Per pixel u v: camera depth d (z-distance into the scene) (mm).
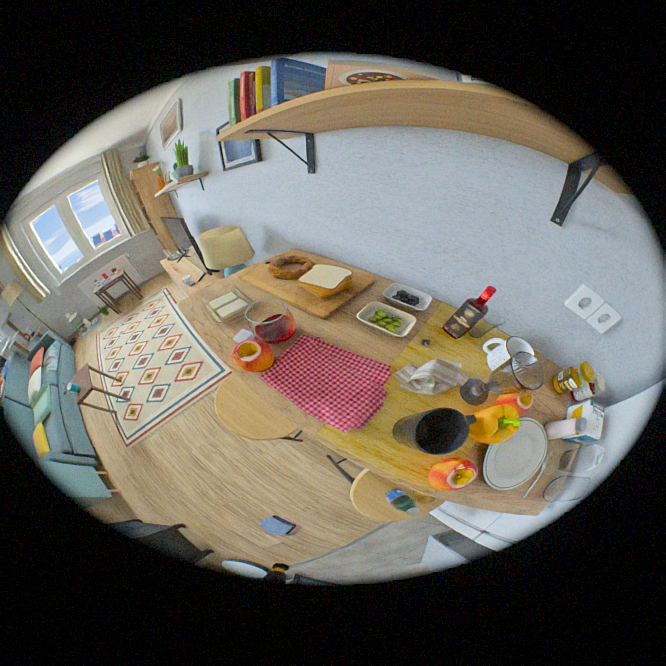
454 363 330
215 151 469
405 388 319
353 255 590
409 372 341
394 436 242
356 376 338
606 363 157
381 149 251
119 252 1599
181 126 317
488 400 280
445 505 329
